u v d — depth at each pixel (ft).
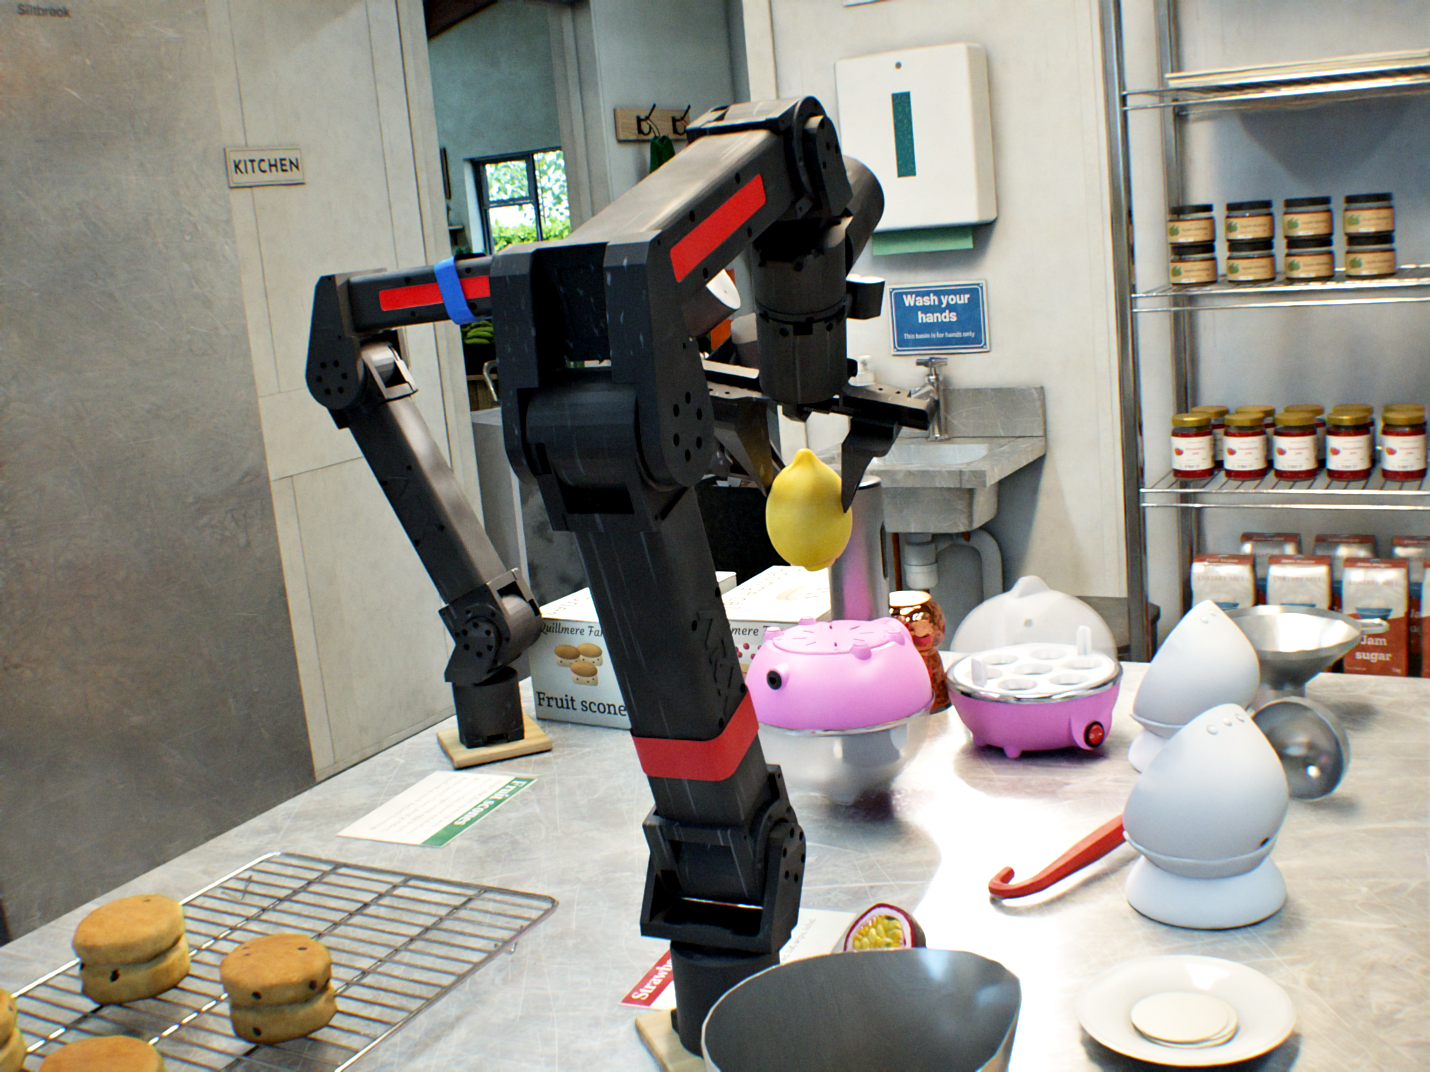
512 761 4.504
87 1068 2.513
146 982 3.038
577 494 2.427
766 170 2.733
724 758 2.590
